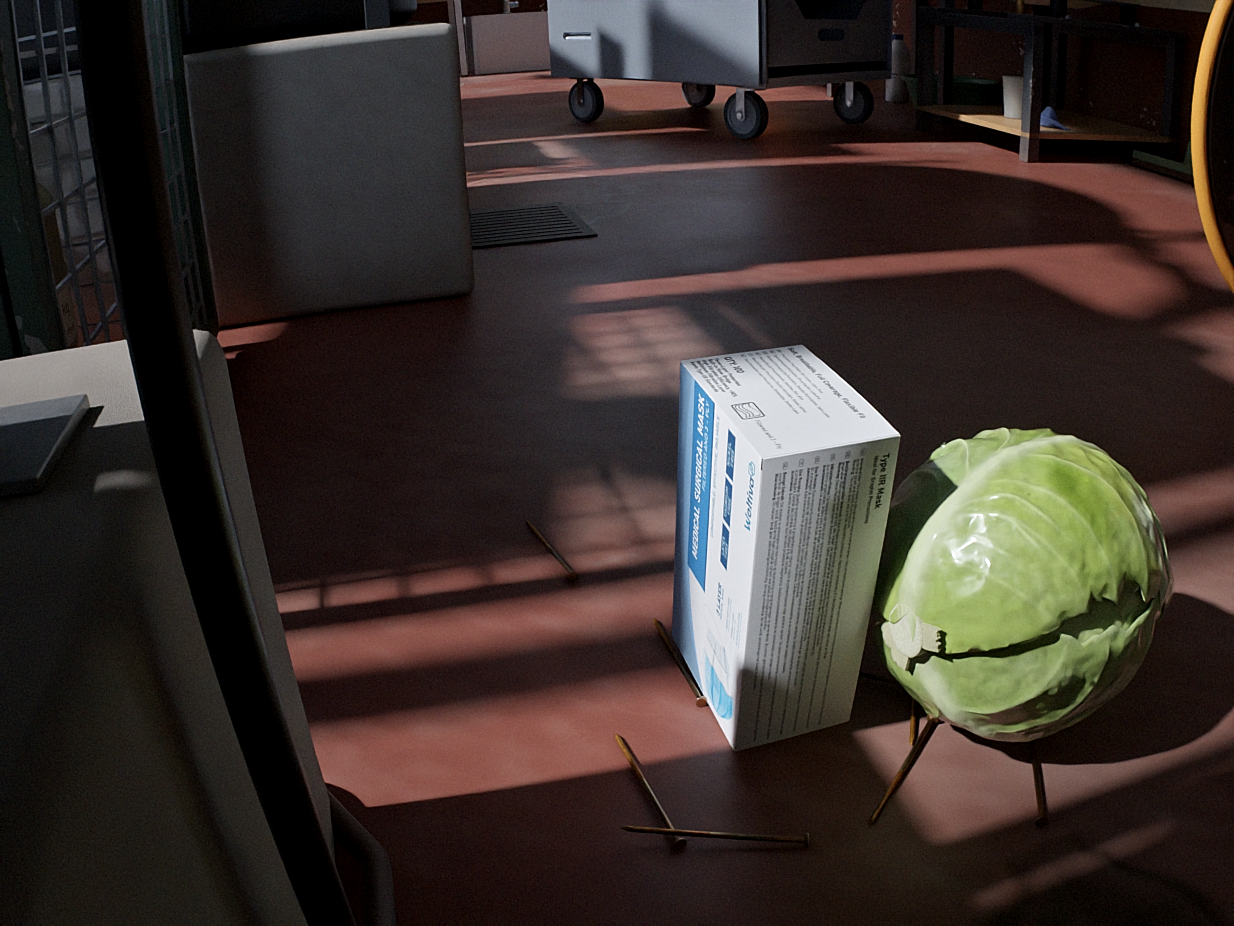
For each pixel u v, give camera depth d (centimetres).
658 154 227.3
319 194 116.5
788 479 42.7
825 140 245.4
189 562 20.2
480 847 45.3
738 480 44.8
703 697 54.1
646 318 116.1
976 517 44.2
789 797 47.6
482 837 45.9
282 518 75.6
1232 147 86.9
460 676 57.6
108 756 16.1
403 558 69.8
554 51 282.4
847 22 248.5
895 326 111.3
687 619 55.6
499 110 332.0
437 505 76.8
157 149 17.0
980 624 42.8
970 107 261.5
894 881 42.0
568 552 69.9
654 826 46.3
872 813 46.1
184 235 96.5
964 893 40.8
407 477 81.3
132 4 15.6
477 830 46.4
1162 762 46.6
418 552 70.5
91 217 110.1
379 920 37.7
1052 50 264.7
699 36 238.2
